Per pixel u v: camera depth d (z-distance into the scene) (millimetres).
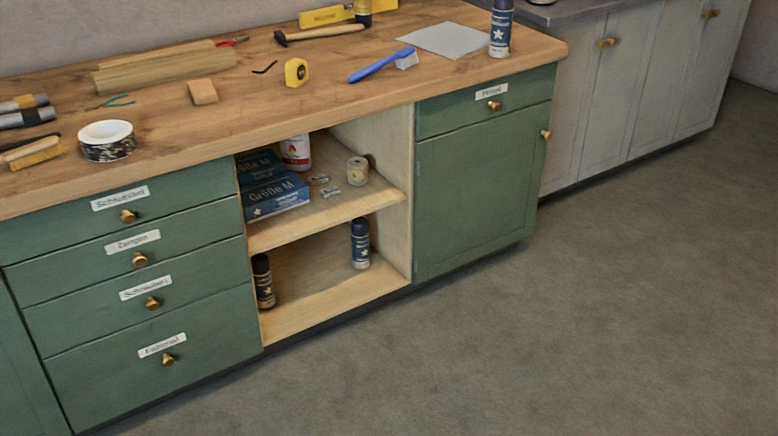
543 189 2799
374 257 2456
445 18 2356
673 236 2755
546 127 2320
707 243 2714
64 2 1929
